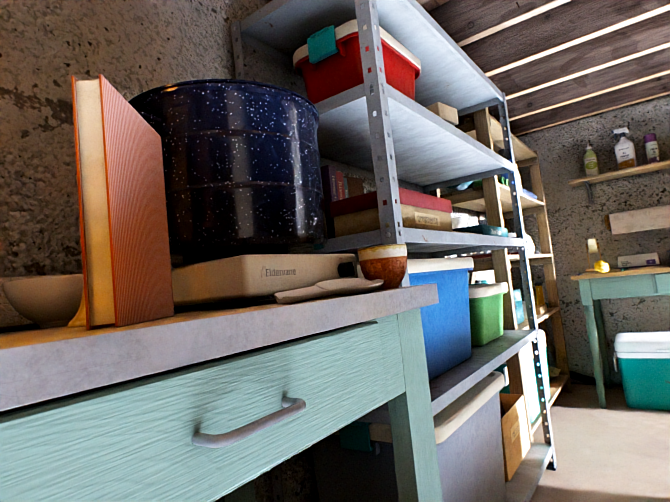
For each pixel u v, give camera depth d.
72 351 0.294
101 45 0.967
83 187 0.410
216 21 1.257
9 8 0.831
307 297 0.551
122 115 0.459
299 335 0.480
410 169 1.845
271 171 0.672
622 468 1.790
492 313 1.708
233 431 0.365
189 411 0.369
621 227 2.802
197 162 0.642
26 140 0.820
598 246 2.871
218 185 0.638
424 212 1.157
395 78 1.259
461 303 1.382
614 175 2.791
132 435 0.328
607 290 2.493
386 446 1.079
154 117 0.643
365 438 1.082
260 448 0.426
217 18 1.262
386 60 1.217
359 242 1.005
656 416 2.309
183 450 0.360
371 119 0.981
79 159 0.409
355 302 0.577
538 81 2.420
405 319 0.746
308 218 0.716
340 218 1.126
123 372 0.320
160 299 0.521
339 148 1.456
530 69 2.445
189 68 1.156
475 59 2.225
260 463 0.424
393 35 1.401
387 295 0.647
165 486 0.344
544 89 2.777
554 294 2.940
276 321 0.454
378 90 0.970
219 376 0.398
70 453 0.293
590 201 2.997
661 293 2.346
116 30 1.001
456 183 2.117
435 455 0.771
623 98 2.865
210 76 1.211
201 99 0.650
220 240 0.636
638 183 2.857
